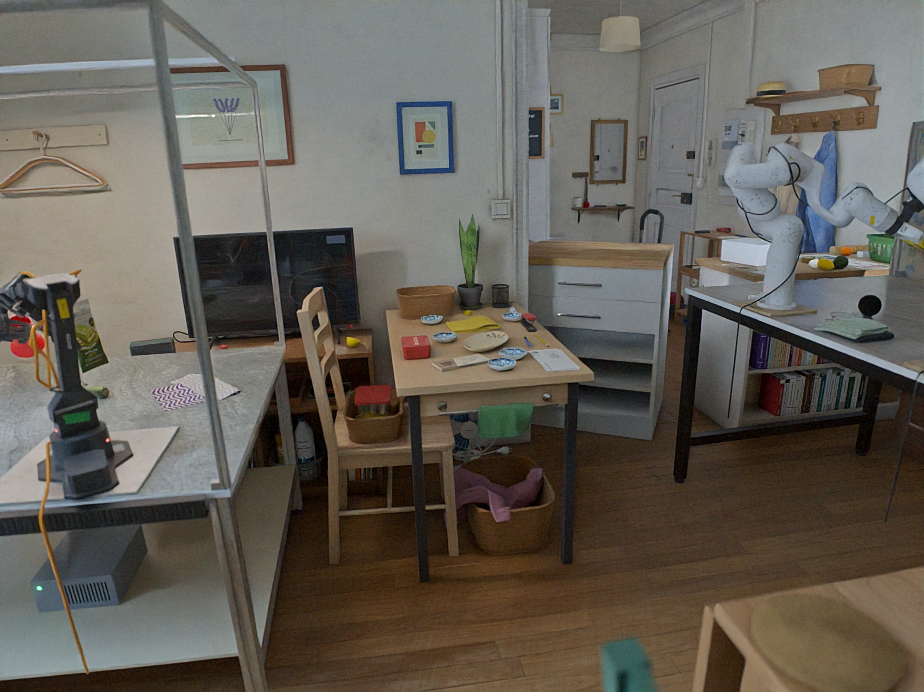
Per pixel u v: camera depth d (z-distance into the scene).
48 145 2.367
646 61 6.015
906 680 0.715
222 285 2.481
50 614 1.599
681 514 2.411
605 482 2.678
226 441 1.514
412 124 2.565
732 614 0.847
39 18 2.246
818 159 3.608
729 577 2.030
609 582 2.034
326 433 2.023
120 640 1.509
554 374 1.881
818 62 3.703
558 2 4.684
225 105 2.433
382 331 2.825
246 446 1.487
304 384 2.696
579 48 6.016
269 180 2.557
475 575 2.095
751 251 3.035
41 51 2.280
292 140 2.524
